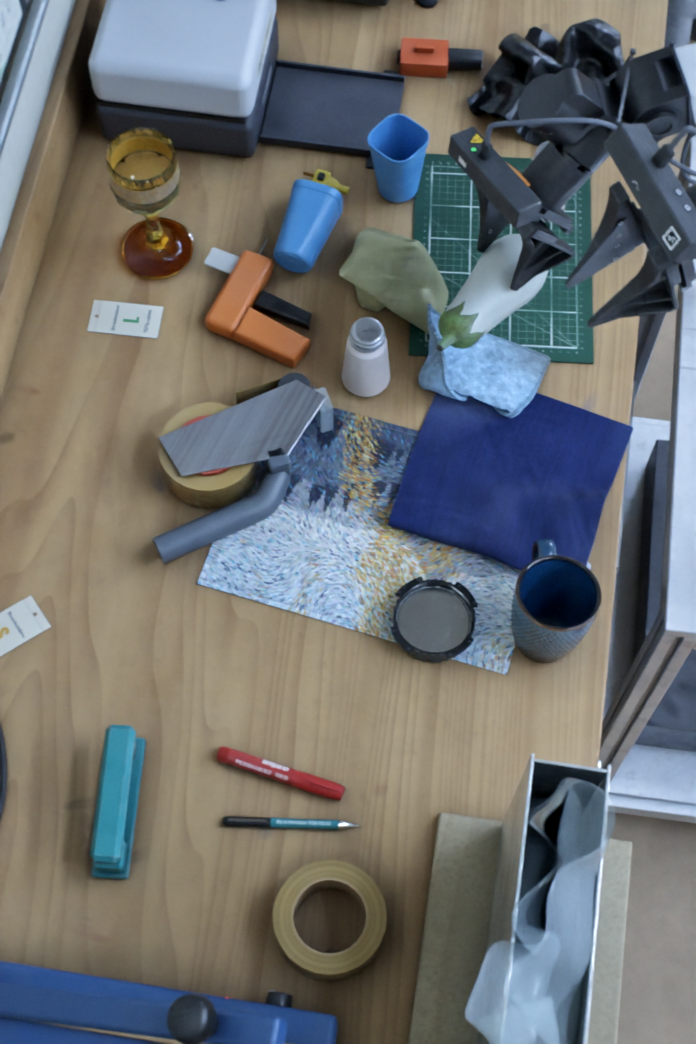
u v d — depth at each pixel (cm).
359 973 155.9
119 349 186.6
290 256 187.6
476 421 182.5
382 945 157.0
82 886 159.4
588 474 179.6
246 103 188.6
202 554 175.3
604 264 141.3
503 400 181.4
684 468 180.7
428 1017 152.9
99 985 149.1
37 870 160.1
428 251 192.5
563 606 169.4
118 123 195.4
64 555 175.1
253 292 187.0
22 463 180.0
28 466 179.9
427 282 184.7
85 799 163.3
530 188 164.2
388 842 161.5
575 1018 133.3
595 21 201.2
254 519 173.5
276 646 170.6
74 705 167.6
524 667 169.7
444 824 161.1
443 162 198.3
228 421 175.7
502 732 166.6
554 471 179.4
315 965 151.5
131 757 159.3
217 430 175.2
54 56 191.0
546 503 176.2
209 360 186.0
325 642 170.8
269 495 173.7
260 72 192.2
